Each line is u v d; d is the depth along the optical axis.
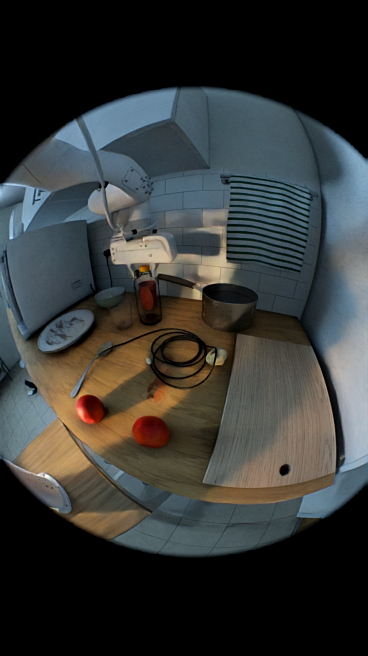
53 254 0.394
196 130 0.138
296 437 0.151
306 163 0.175
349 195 0.102
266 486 0.090
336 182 0.121
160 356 0.350
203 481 0.117
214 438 0.188
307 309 0.469
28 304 0.326
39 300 0.381
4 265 0.158
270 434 0.169
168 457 0.157
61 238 0.403
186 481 0.122
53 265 0.414
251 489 0.099
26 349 0.298
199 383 0.277
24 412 0.545
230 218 0.365
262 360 0.314
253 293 0.471
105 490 0.100
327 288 0.328
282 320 0.498
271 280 0.490
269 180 0.254
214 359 0.295
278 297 0.514
